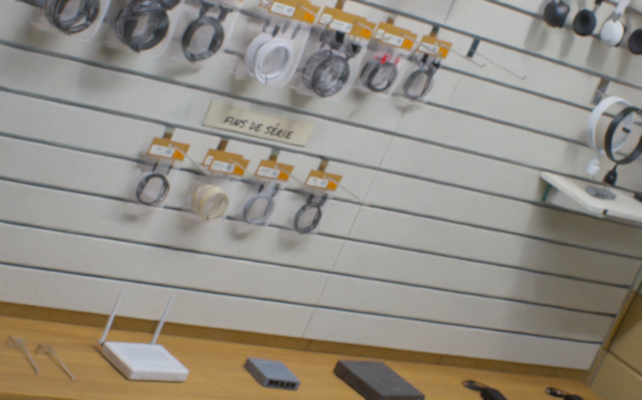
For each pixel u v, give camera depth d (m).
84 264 3.889
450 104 4.334
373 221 4.368
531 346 4.990
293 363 4.346
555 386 5.077
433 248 4.546
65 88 3.638
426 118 4.307
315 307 4.409
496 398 4.650
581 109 4.640
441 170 4.426
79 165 3.753
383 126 4.234
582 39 4.509
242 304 4.235
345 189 4.099
